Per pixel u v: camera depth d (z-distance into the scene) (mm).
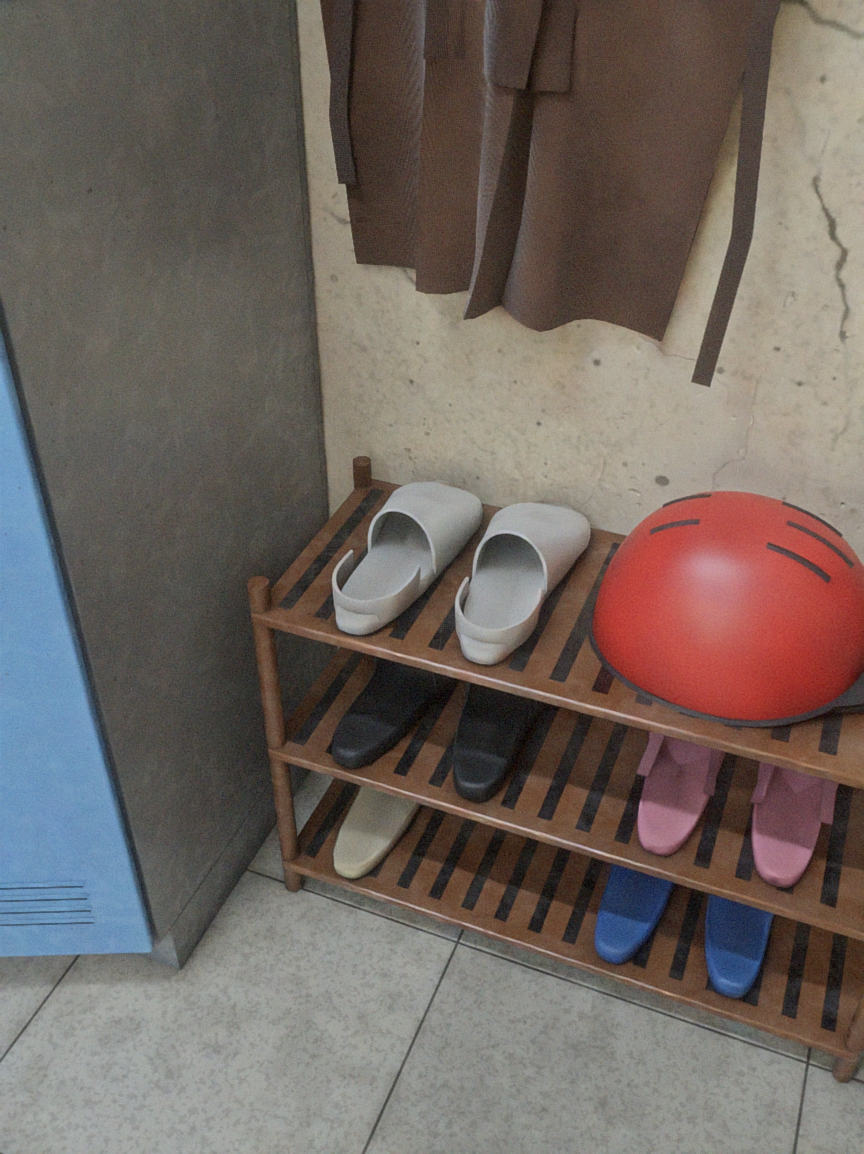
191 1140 1142
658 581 987
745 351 1076
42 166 783
